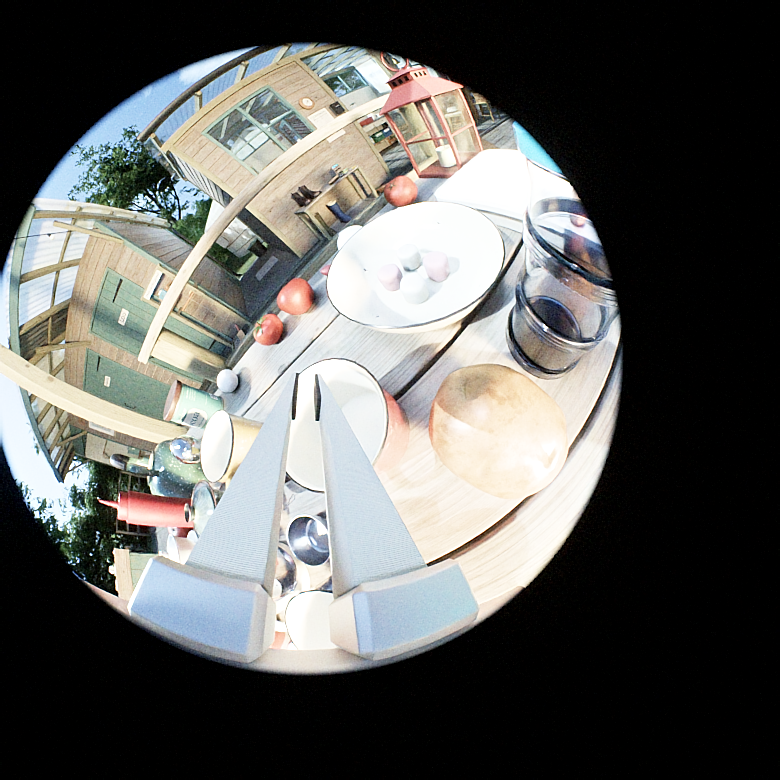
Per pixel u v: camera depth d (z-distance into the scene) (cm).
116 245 122.2
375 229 22.1
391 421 9.6
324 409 7.1
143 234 172.0
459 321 14.5
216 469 20.1
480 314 13.1
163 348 48.7
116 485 333.1
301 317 32.0
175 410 30.0
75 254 97.9
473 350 12.7
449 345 15.6
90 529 166.4
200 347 60.4
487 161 12.8
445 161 19.5
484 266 12.1
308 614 5.9
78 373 167.9
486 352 11.8
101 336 166.4
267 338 31.3
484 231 11.1
